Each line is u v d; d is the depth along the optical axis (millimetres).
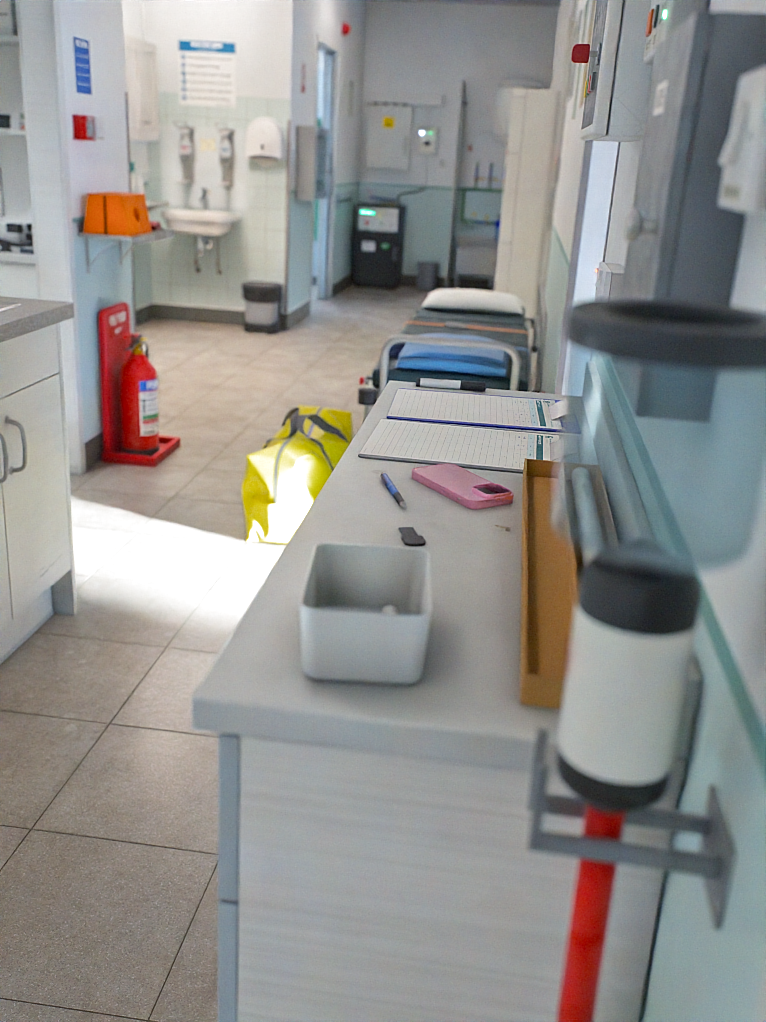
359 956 870
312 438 3610
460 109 9494
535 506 1277
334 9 8230
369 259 10058
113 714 2400
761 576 612
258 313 7322
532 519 1230
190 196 7348
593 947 675
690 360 488
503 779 790
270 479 3394
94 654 2672
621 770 599
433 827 814
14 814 2035
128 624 2847
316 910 860
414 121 9961
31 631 2757
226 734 816
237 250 7437
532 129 6293
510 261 6578
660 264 773
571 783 623
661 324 502
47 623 2828
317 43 7679
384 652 817
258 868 854
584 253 3083
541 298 3990
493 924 838
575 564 1100
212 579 3170
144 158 7243
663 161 799
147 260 7484
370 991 881
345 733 791
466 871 824
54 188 3702
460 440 1554
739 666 643
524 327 4547
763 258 687
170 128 7208
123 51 4129
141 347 4181
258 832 841
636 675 577
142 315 7470
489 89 9767
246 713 798
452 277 10405
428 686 835
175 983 1651
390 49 9776
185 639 2779
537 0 9192
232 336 7199
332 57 8527
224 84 7059
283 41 6914
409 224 10296
